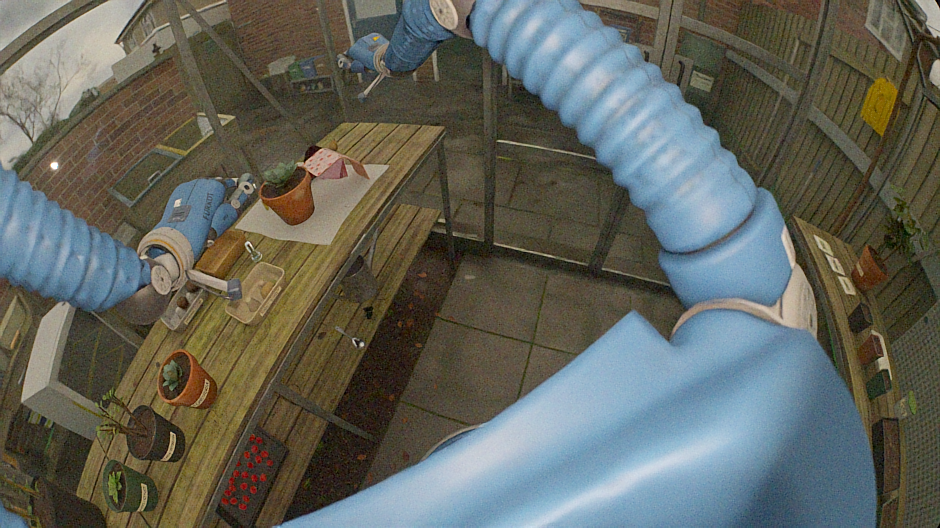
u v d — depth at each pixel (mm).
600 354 200
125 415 420
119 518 244
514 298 1534
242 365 530
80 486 244
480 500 140
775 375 85
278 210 725
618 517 87
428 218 1422
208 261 709
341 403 1234
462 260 1717
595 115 202
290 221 773
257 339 569
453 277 1646
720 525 64
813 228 664
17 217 57
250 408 477
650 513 83
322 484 998
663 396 166
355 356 1005
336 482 1006
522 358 1328
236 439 439
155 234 276
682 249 201
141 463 355
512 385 1252
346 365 985
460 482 154
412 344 1412
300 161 1035
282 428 837
